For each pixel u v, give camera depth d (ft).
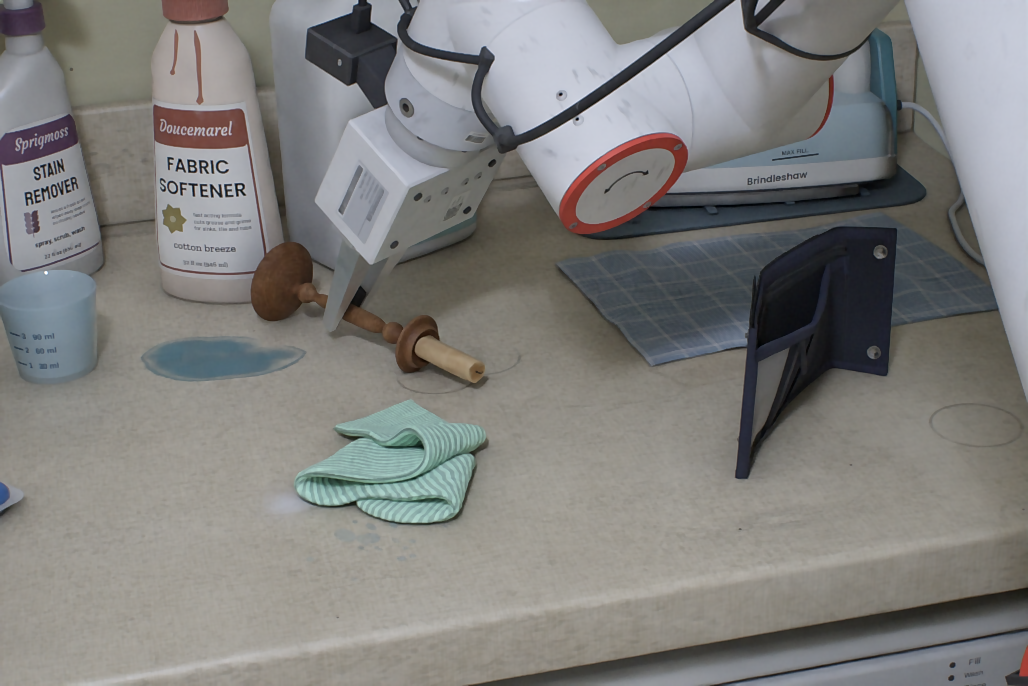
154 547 3.519
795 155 4.894
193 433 3.920
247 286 4.478
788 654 3.582
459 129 3.622
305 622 3.281
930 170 5.173
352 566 3.440
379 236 3.804
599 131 3.236
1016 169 2.151
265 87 4.951
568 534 3.518
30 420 3.993
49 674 3.164
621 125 3.238
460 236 4.777
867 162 4.929
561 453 3.798
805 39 3.204
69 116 4.526
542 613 3.307
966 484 3.642
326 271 4.664
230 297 4.487
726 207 4.936
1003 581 3.538
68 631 3.277
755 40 3.261
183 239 4.447
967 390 3.994
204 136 4.329
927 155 5.280
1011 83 2.133
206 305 4.501
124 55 4.850
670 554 3.446
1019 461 3.716
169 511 3.636
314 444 3.862
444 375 4.129
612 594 3.338
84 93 4.866
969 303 4.374
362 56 3.810
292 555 3.480
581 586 3.359
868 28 3.200
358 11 3.826
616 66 3.319
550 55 3.308
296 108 4.533
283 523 3.584
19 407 4.049
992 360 4.118
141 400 4.062
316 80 4.427
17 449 3.879
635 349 4.218
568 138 3.255
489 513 3.595
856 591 3.460
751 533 3.503
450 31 3.459
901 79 5.370
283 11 4.466
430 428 3.677
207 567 3.451
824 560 3.421
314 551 3.490
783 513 3.564
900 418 3.891
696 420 3.908
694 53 3.390
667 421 3.908
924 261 4.605
